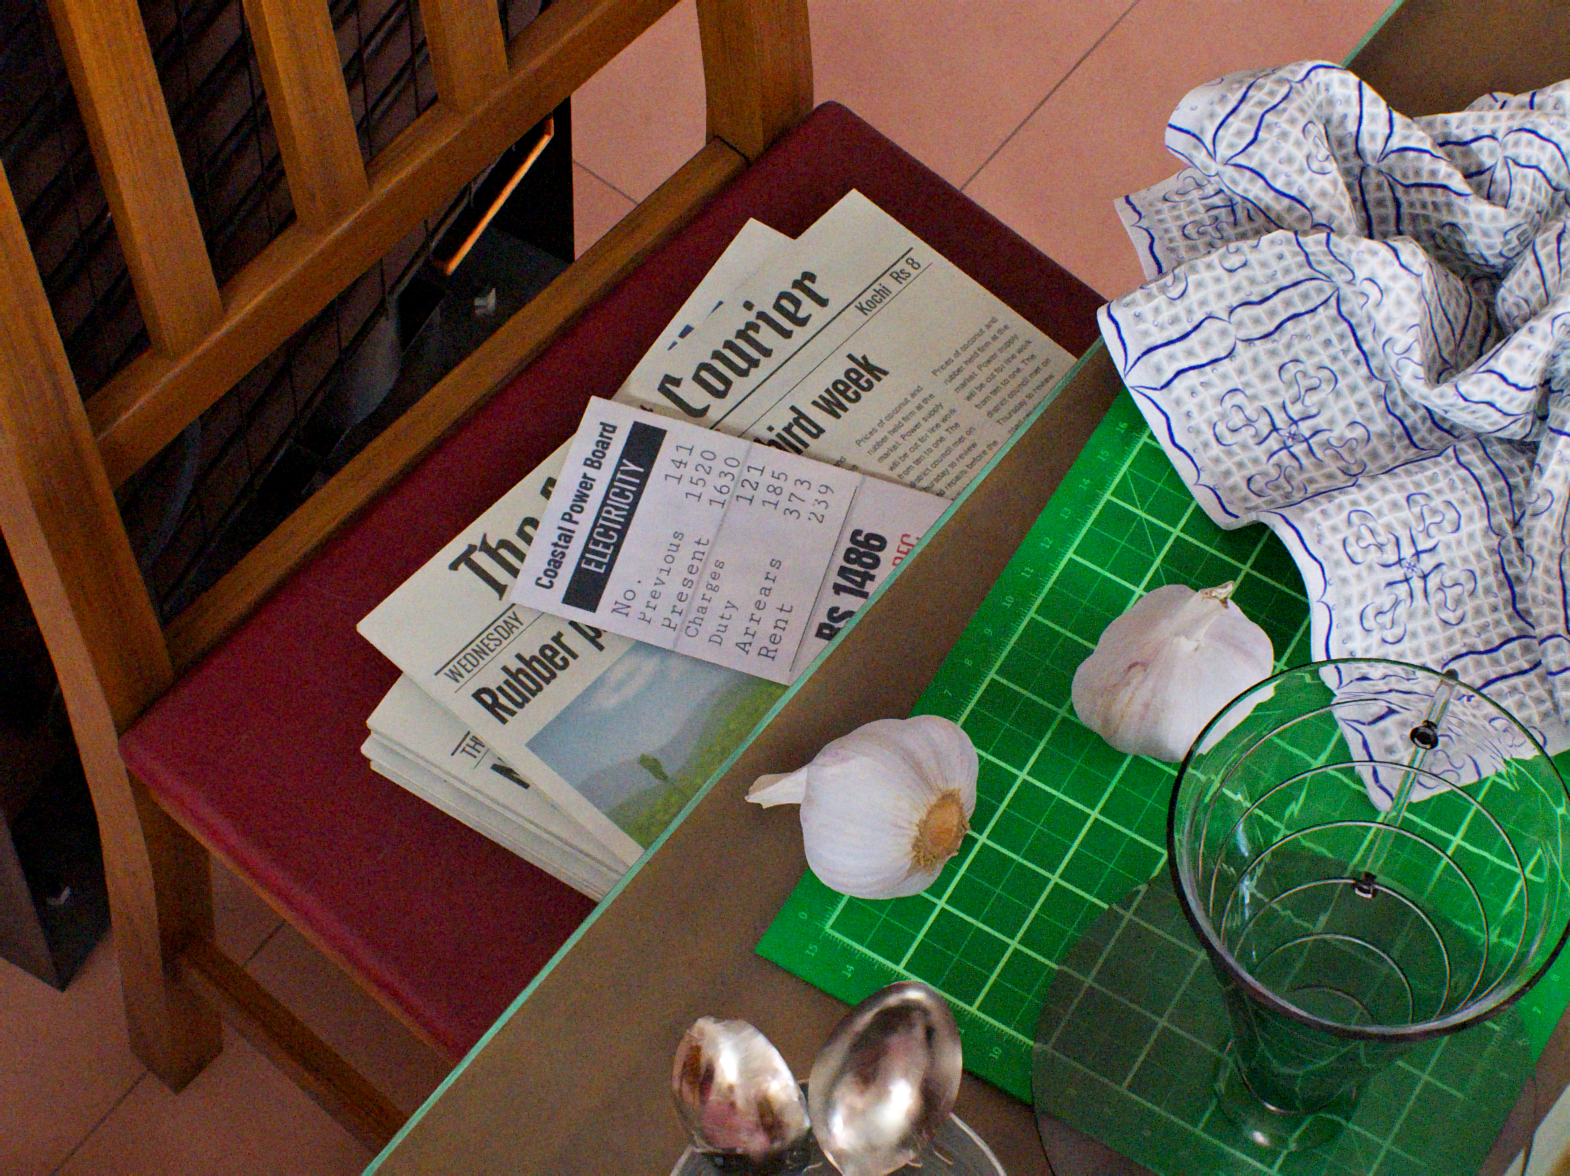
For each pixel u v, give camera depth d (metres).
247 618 1.549
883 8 2.280
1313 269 1.214
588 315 1.624
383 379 2.075
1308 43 2.280
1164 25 2.283
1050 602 1.200
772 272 1.571
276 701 1.526
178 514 1.706
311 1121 1.916
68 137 1.500
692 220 1.651
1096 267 2.193
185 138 1.603
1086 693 1.152
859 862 1.108
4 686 1.689
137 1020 1.866
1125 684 1.142
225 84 1.616
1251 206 1.249
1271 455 1.226
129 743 1.515
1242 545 1.213
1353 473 1.225
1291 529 1.182
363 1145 1.739
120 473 1.448
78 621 1.462
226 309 1.450
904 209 1.656
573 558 1.496
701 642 1.479
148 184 1.367
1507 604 1.202
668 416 1.535
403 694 1.475
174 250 1.400
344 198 1.468
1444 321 1.219
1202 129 1.249
